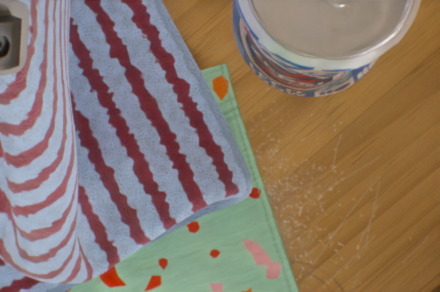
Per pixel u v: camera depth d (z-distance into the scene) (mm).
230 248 534
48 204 444
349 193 540
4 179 527
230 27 546
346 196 540
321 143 542
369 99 543
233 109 538
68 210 457
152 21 542
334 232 539
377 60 544
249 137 542
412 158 541
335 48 432
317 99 543
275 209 540
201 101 536
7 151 412
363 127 542
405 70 544
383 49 434
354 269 538
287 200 540
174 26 541
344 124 542
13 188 433
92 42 543
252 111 543
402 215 540
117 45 542
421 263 538
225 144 531
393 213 540
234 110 538
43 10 380
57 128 411
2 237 518
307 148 542
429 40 545
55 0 403
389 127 542
